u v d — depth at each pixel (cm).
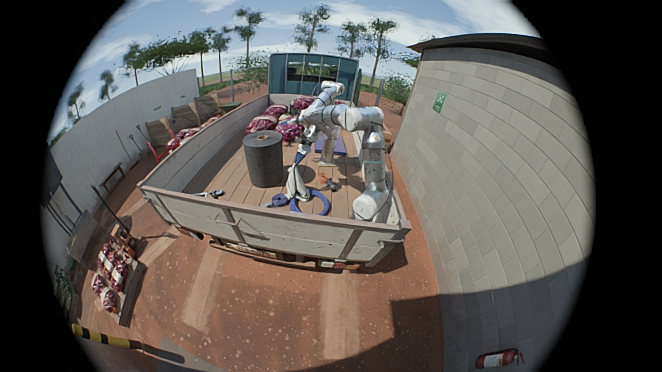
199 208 69.5
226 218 72.8
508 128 62.2
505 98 53.4
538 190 36.1
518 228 57.2
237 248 107.5
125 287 73.1
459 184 146.4
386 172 96.6
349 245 78.8
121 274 72.9
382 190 72.1
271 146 102.4
